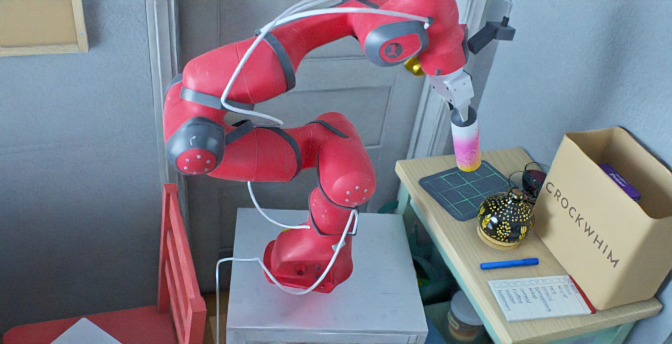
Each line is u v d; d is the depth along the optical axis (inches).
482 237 56.33
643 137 53.23
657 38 50.63
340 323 53.79
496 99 73.92
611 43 55.59
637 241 46.10
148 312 65.27
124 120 63.38
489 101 75.38
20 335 61.23
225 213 82.17
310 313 54.28
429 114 78.39
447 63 42.62
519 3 67.78
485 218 54.65
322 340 54.30
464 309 75.69
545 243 56.67
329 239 54.11
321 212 52.42
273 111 74.14
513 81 70.33
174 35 58.89
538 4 64.73
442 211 59.09
